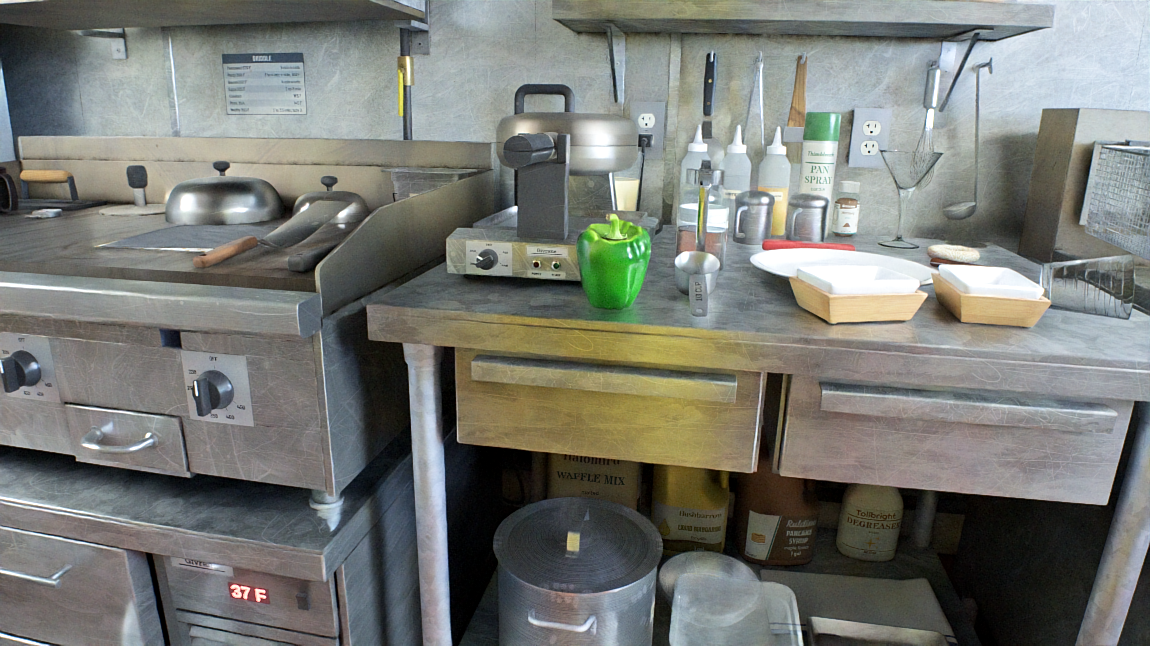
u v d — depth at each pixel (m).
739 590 1.333
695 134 1.515
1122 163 1.078
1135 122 1.154
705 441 0.826
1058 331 0.784
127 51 1.705
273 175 1.560
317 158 1.539
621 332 0.787
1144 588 0.901
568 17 1.263
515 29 1.525
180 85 1.704
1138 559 0.777
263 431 0.894
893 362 0.740
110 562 0.954
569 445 0.860
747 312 0.834
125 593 0.965
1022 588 1.247
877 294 0.780
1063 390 0.714
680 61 1.481
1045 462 0.759
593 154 0.966
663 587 1.315
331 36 1.602
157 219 1.419
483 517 1.576
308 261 0.955
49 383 0.942
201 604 0.983
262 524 0.936
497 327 0.812
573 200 1.218
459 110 1.595
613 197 1.206
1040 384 0.717
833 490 1.627
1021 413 0.725
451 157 1.483
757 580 1.300
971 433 0.766
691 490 1.425
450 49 1.562
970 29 1.238
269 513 0.963
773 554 1.439
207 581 0.968
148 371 0.904
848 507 1.462
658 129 1.482
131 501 0.978
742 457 0.823
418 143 1.488
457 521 1.396
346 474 0.928
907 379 0.742
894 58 1.403
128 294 0.824
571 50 1.515
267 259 1.049
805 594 1.357
